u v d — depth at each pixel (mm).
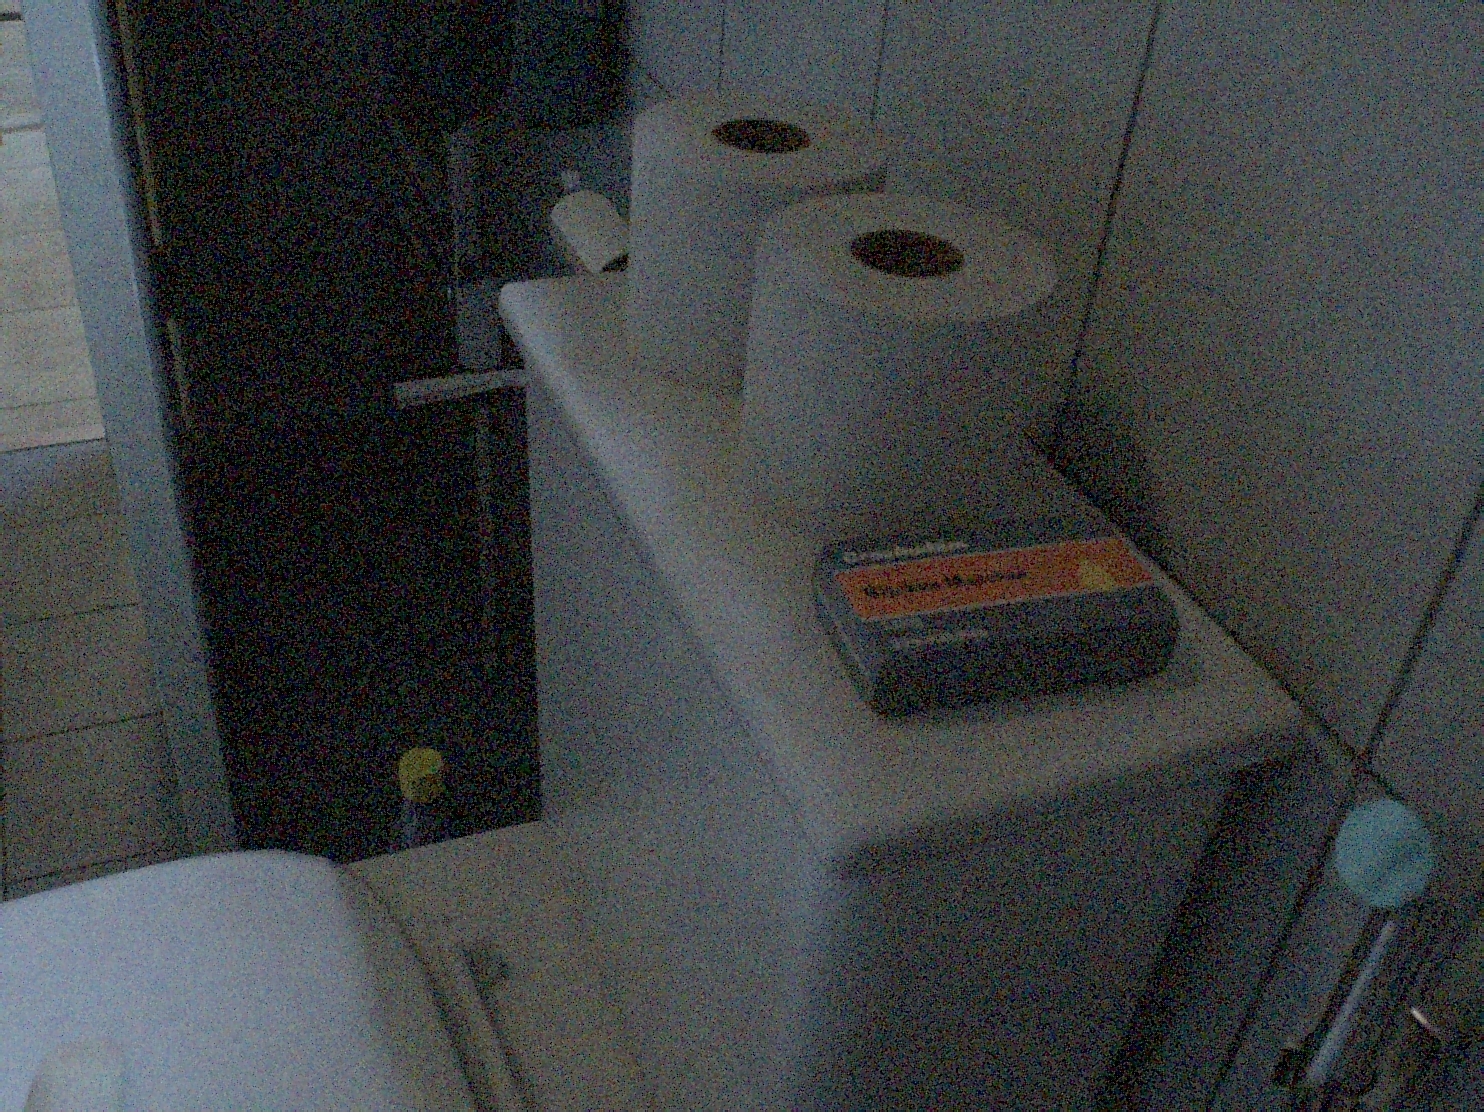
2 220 2489
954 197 681
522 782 1508
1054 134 601
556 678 781
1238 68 497
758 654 500
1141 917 544
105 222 887
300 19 1713
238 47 1705
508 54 1165
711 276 610
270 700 1578
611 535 625
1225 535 546
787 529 562
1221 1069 605
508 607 1737
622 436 607
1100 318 594
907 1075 547
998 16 623
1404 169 439
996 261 538
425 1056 729
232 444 1975
